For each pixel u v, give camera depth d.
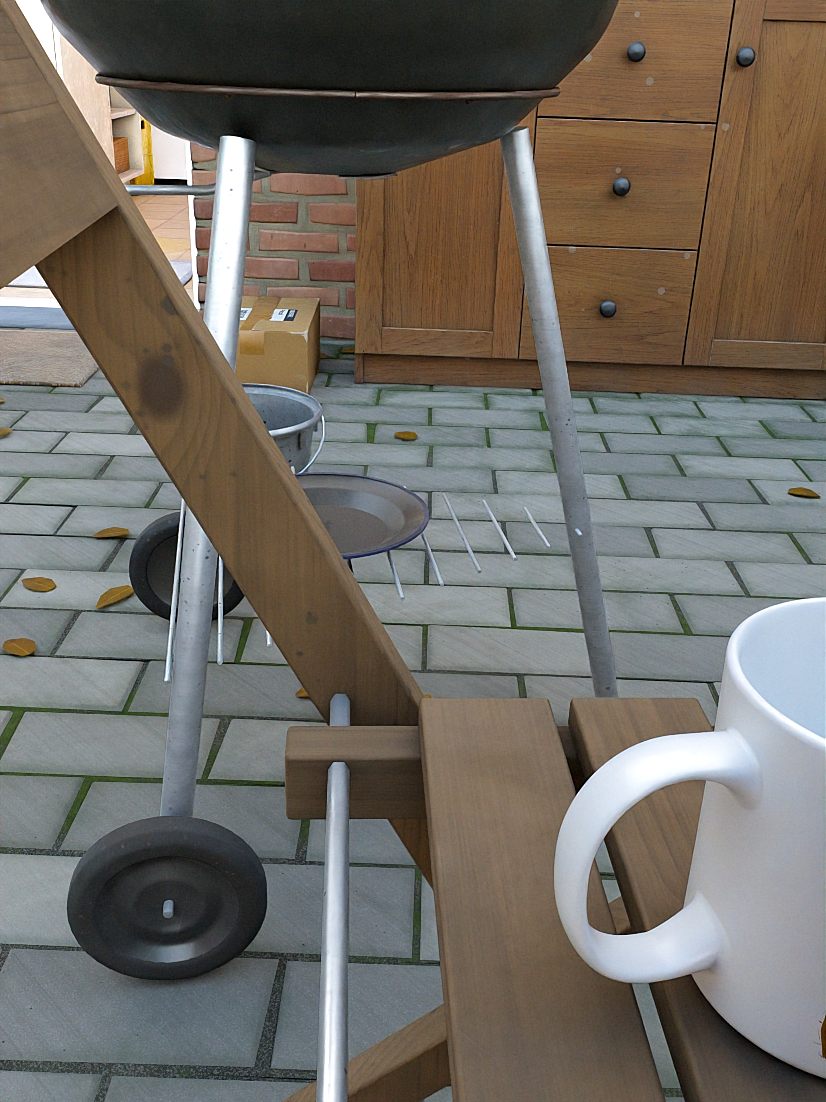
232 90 0.699
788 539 1.659
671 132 2.066
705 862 0.276
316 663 0.433
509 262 2.178
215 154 2.473
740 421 2.170
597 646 1.113
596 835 0.245
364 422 2.095
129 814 1.028
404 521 1.016
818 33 1.995
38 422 2.027
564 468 1.021
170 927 0.827
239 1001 0.834
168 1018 0.817
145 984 0.845
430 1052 0.501
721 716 0.264
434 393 2.274
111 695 1.210
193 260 2.800
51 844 0.988
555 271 2.183
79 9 0.705
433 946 0.892
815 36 1.997
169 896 0.816
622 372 2.303
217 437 0.390
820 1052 0.258
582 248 2.163
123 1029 0.806
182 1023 0.813
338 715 0.426
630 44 1.980
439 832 0.341
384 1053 0.515
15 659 1.270
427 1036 0.504
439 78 0.703
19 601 1.396
